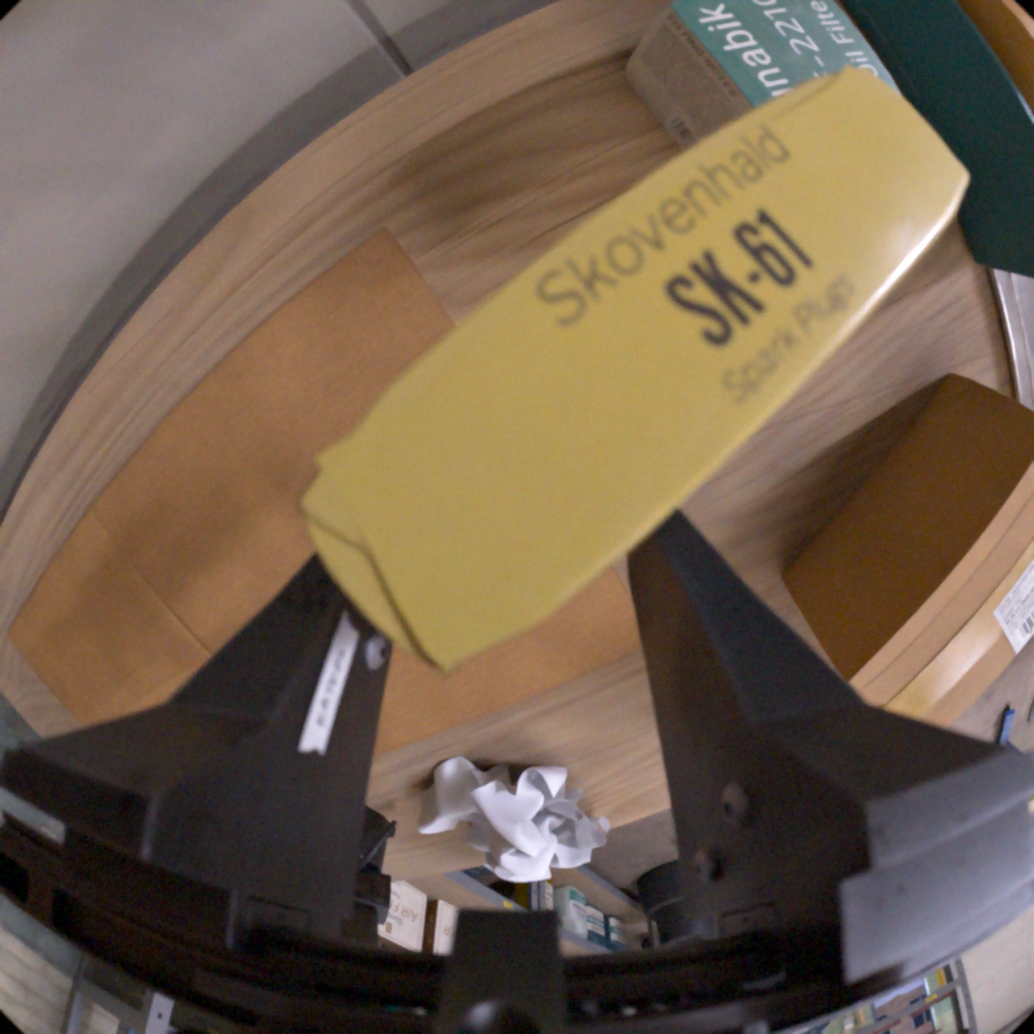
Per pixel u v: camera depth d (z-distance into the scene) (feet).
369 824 1.505
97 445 1.015
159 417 0.990
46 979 1.324
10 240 0.446
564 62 0.697
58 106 0.302
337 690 0.236
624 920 7.379
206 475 1.036
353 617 0.254
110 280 0.883
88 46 0.248
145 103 0.451
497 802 1.283
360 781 0.270
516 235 0.849
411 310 0.896
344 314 0.897
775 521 1.085
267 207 0.811
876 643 0.808
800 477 1.038
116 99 0.390
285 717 0.190
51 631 1.280
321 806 0.220
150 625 1.231
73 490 1.067
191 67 0.449
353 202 0.817
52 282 0.668
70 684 1.391
